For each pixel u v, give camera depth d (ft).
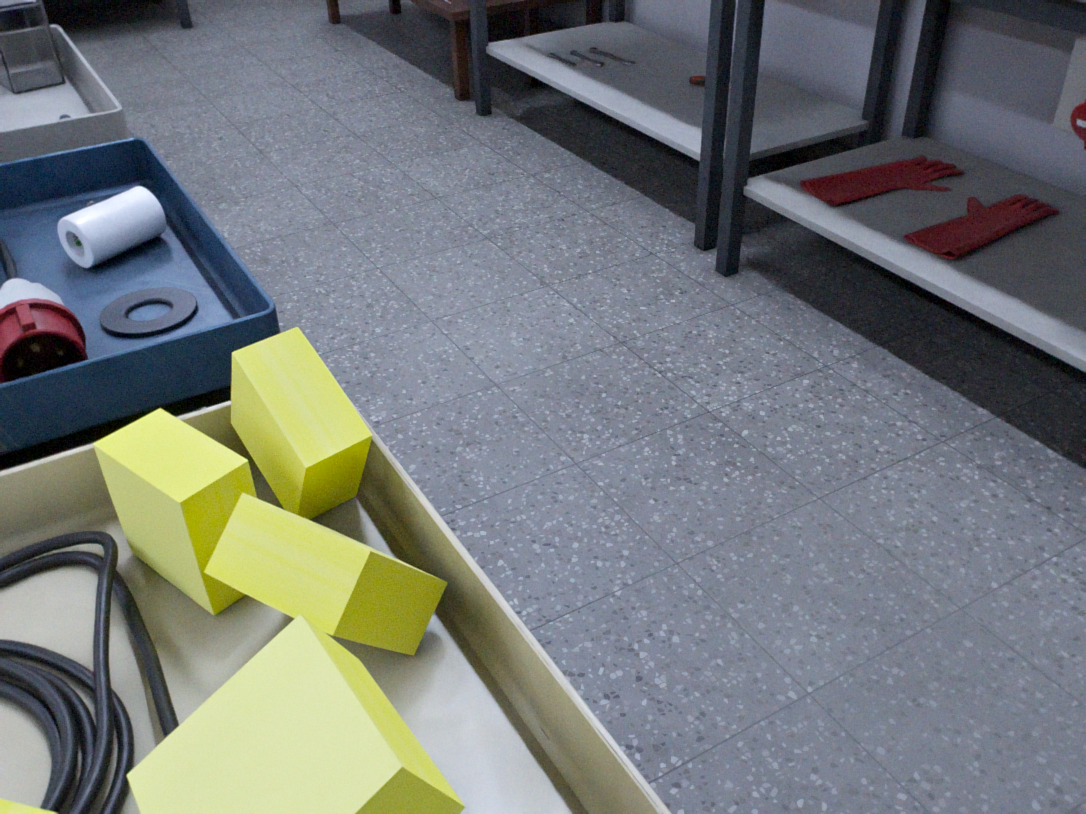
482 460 6.015
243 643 1.665
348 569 1.441
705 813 4.096
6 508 1.836
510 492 5.768
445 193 9.256
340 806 0.968
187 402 3.706
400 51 12.996
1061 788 4.157
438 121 10.828
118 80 12.231
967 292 6.085
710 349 6.977
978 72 7.723
